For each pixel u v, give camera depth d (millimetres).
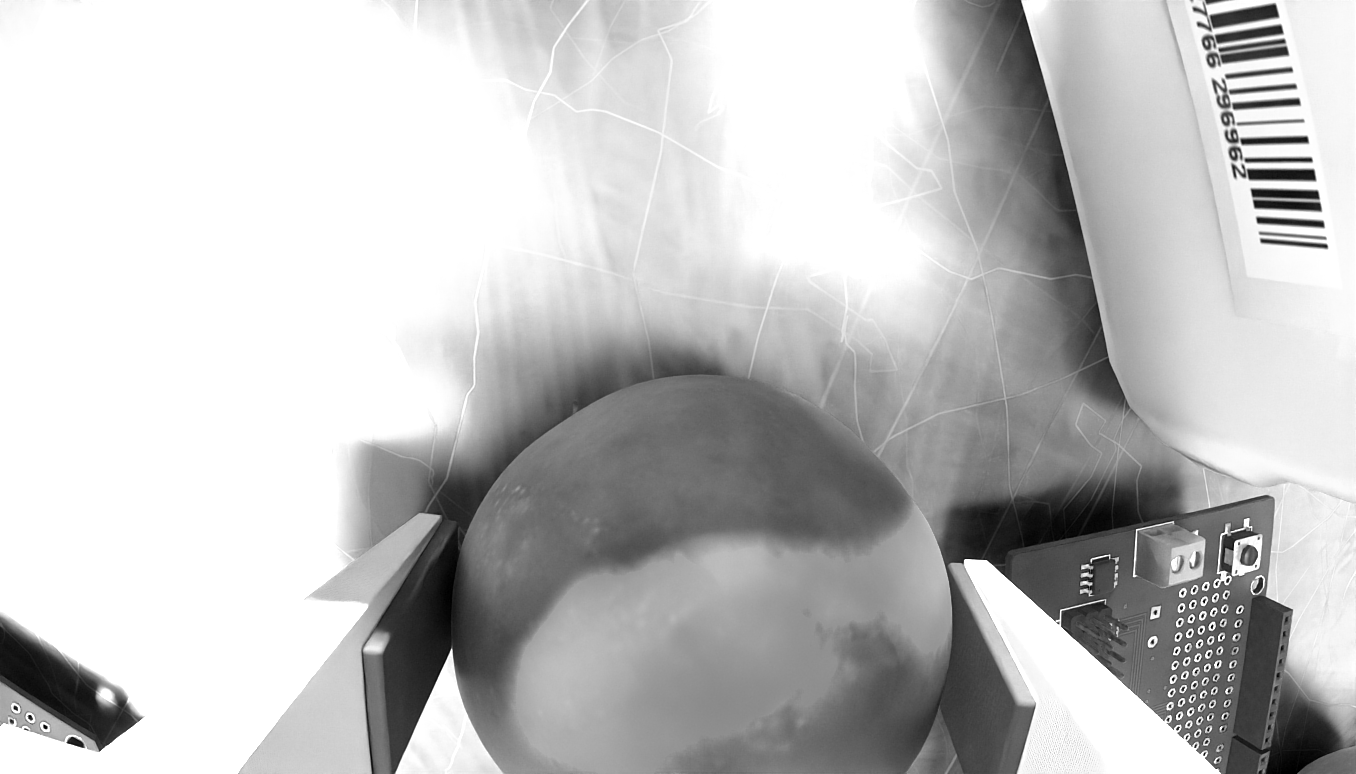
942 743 157
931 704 102
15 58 107
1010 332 148
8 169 109
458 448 131
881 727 95
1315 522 172
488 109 125
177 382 120
